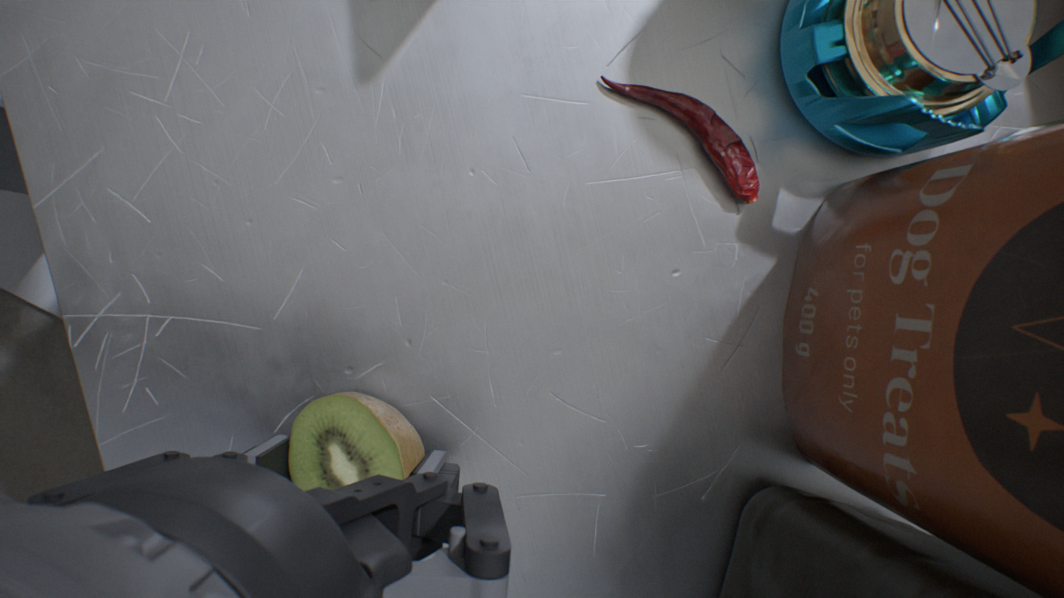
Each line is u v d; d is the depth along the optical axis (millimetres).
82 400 1113
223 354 300
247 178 299
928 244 243
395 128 304
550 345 314
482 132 308
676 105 308
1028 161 215
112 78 292
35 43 289
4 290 1096
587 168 313
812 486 328
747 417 324
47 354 1106
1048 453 194
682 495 322
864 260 272
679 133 317
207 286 299
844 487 330
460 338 310
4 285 1085
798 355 312
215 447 301
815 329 299
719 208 320
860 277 274
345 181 303
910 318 247
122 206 294
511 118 309
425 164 306
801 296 313
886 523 302
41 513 97
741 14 318
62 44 290
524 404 314
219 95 297
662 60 315
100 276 294
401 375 308
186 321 298
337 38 301
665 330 319
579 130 312
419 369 309
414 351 308
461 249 309
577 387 316
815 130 323
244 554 131
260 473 162
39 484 1111
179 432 299
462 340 310
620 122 314
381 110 303
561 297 314
